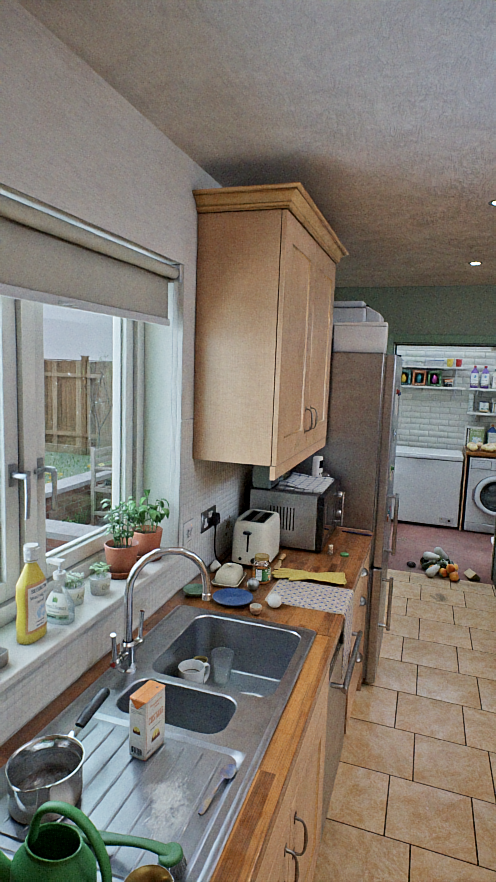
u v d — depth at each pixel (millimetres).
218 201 1904
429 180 2005
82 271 1425
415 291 4445
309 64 1275
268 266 1889
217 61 1276
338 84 1358
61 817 1022
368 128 1595
